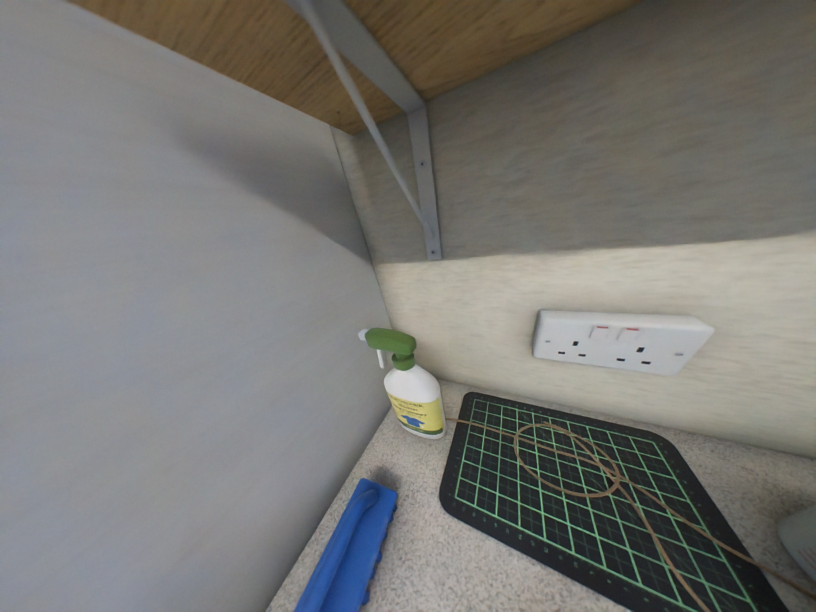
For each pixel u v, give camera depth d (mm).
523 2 119
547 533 221
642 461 267
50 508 109
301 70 141
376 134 149
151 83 127
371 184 272
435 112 204
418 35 129
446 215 256
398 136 228
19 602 103
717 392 249
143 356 133
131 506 133
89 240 112
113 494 127
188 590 163
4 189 93
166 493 147
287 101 169
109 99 114
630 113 158
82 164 109
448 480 280
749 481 237
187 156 143
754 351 212
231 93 162
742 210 163
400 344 236
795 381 212
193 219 149
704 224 175
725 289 193
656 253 198
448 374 447
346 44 123
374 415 395
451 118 201
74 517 115
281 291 211
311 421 260
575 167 187
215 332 165
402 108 199
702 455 265
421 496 270
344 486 294
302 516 259
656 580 185
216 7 98
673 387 267
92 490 120
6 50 91
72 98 105
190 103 142
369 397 375
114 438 125
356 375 335
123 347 125
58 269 105
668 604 173
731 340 214
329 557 187
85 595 121
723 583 178
